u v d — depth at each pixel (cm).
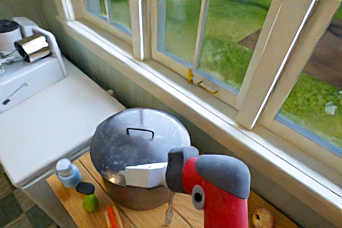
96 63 147.1
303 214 82.6
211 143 101.2
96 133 78.3
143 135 75.5
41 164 94.4
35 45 115.6
